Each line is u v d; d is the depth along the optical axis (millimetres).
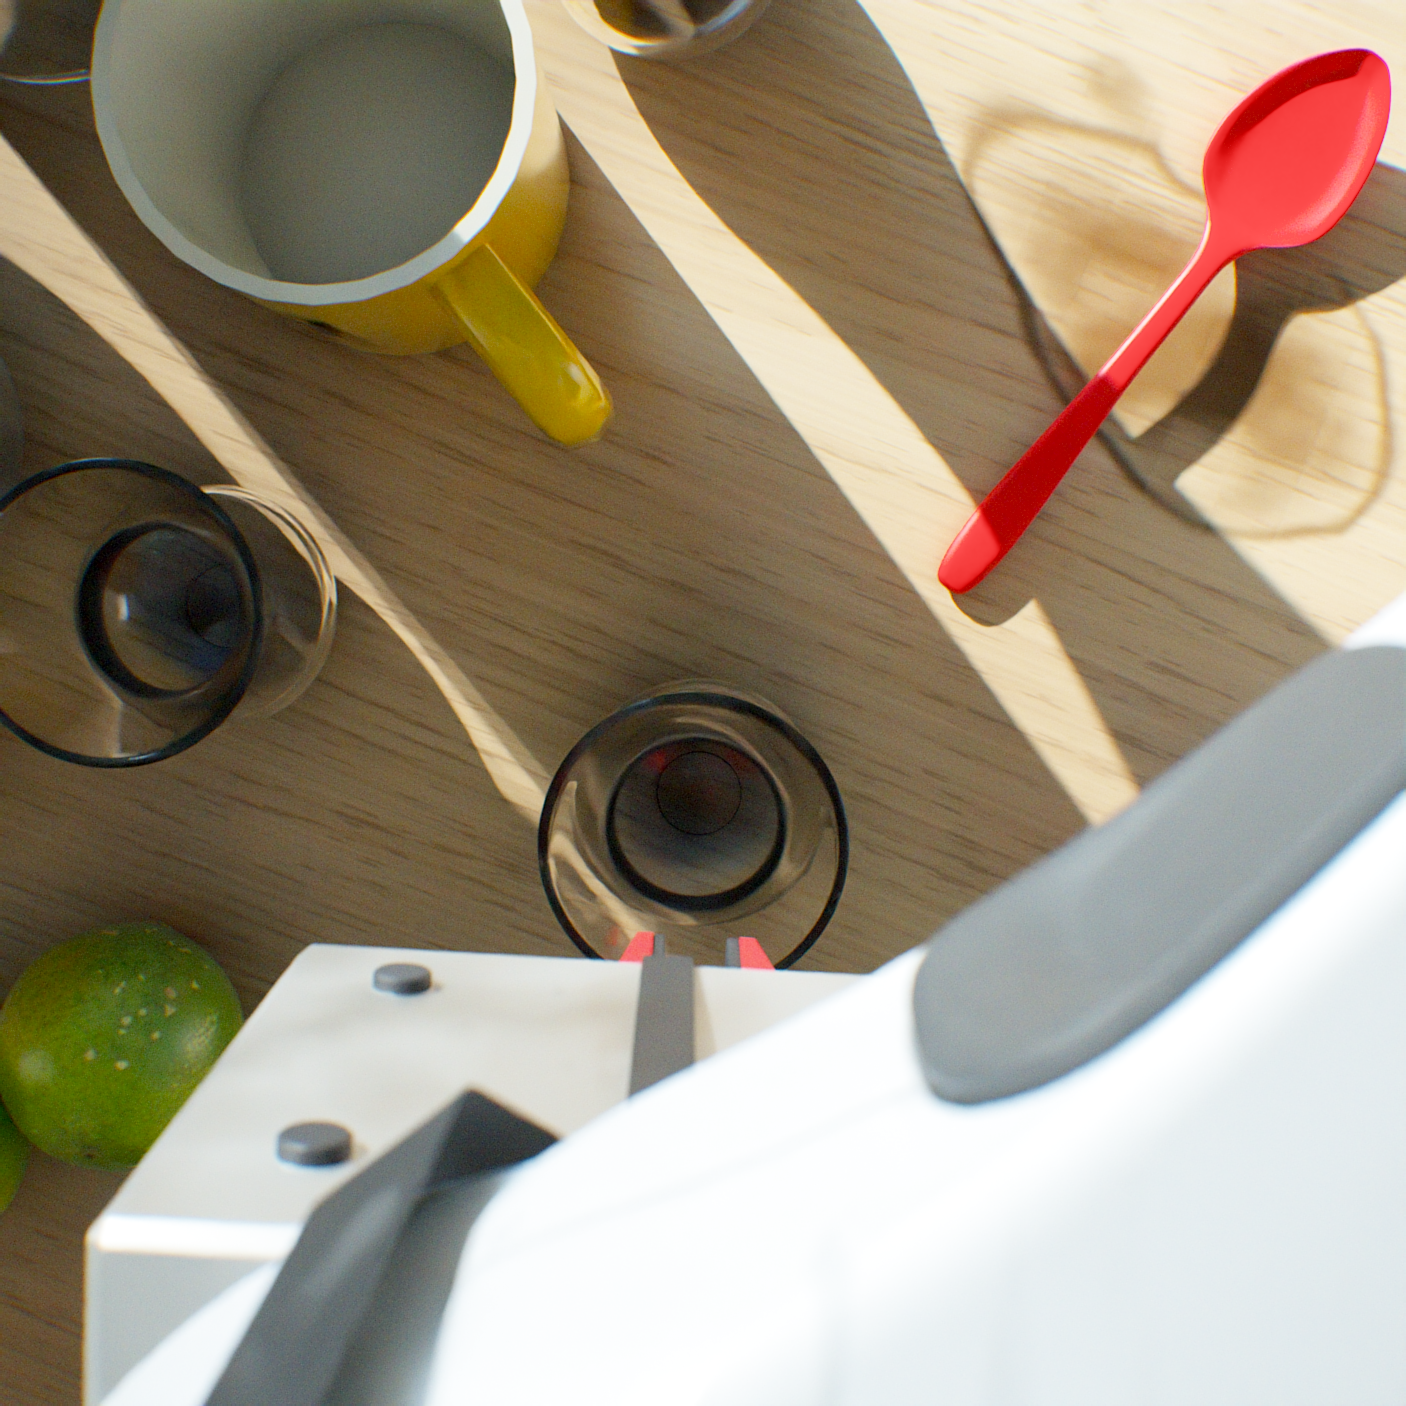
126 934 417
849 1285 69
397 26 428
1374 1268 72
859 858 446
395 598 443
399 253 432
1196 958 75
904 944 447
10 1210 456
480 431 440
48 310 440
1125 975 81
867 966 447
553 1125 155
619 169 435
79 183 438
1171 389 436
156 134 369
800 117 434
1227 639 440
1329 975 72
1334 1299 71
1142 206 434
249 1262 132
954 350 437
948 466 439
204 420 441
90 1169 455
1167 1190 70
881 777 444
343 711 446
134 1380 102
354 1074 164
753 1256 74
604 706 444
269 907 449
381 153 430
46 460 443
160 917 450
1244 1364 70
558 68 434
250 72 414
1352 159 424
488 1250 86
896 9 432
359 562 443
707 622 442
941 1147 76
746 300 437
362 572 443
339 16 418
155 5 355
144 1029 401
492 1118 104
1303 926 74
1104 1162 70
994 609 441
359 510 442
